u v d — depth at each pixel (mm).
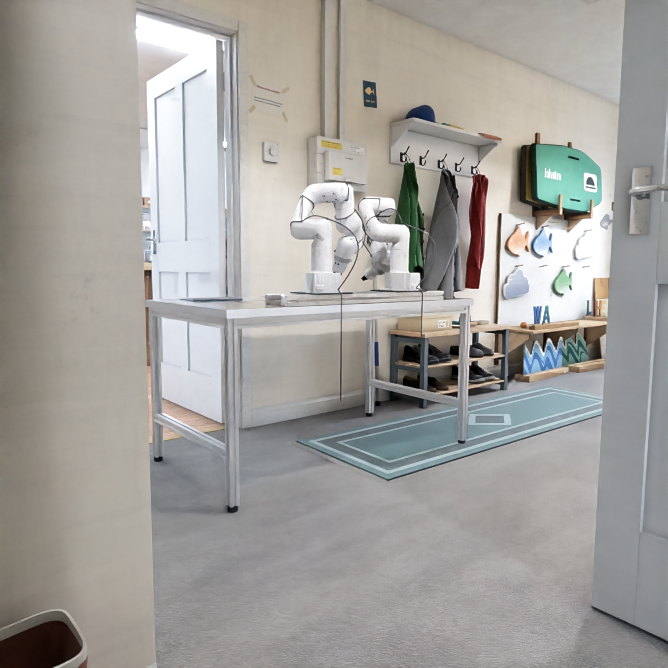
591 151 5162
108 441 1009
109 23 951
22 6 869
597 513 1420
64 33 909
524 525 1917
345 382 3496
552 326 4407
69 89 920
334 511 2017
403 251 2473
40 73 892
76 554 990
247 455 2611
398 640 1320
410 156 3664
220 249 3017
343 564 1657
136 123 993
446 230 3742
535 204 4502
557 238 4859
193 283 3295
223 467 2452
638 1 1273
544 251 4699
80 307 960
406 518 1964
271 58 2975
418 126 3537
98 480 1003
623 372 1349
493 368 4461
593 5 3388
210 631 1348
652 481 1328
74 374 962
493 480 2322
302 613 1421
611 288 1358
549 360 4612
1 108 863
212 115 2974
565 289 4965
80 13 921
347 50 3289
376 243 2583
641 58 1276
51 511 958
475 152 4080
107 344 993
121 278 999
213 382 3153
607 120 5301
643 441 1324
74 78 924
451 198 3782
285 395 3216
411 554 1717
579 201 4731
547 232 4751
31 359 918
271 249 3074
